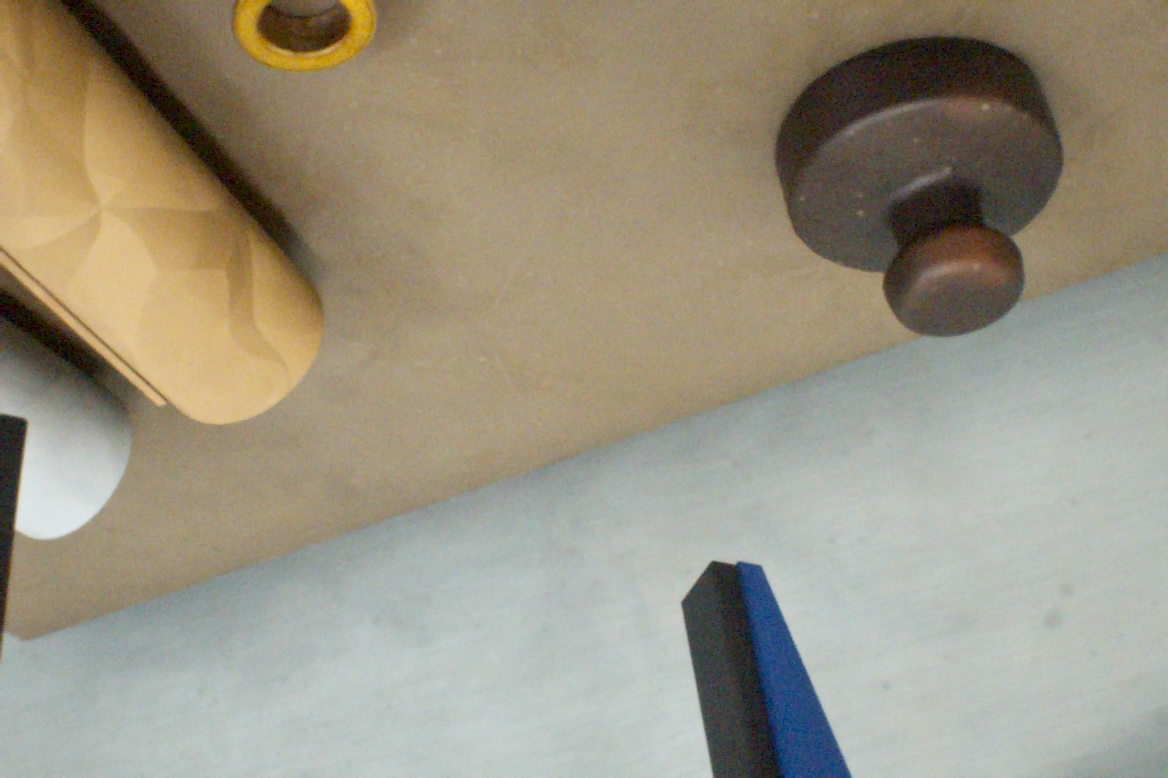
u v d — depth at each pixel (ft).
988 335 1.936
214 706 2.132
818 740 0.391
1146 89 1.596
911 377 1.952
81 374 1.694
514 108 1.527
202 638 2.185
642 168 1.611
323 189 1.582
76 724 2.206
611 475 2.052
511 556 2.057
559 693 1.953
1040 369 1.893
